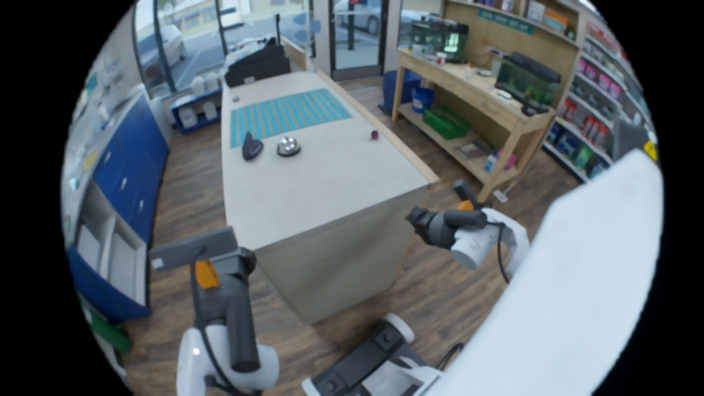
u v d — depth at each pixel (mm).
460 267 1441
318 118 904
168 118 2444
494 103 1359
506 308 62
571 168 2131
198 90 2271
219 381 181
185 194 1796
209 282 266
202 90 2299
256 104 1006
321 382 823
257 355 199
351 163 722
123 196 1125
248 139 702
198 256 217
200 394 149
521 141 1758
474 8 1550
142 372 743
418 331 1172
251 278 1345
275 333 1133
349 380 851
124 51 1378
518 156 1842
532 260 73
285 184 654
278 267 612
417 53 1908
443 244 487
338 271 815
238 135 825
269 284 660
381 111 2798
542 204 1840
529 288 62
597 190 71
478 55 1792
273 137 816
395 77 2643
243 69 1147
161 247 225
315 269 722
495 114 1388
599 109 1707
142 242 1282
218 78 2416
